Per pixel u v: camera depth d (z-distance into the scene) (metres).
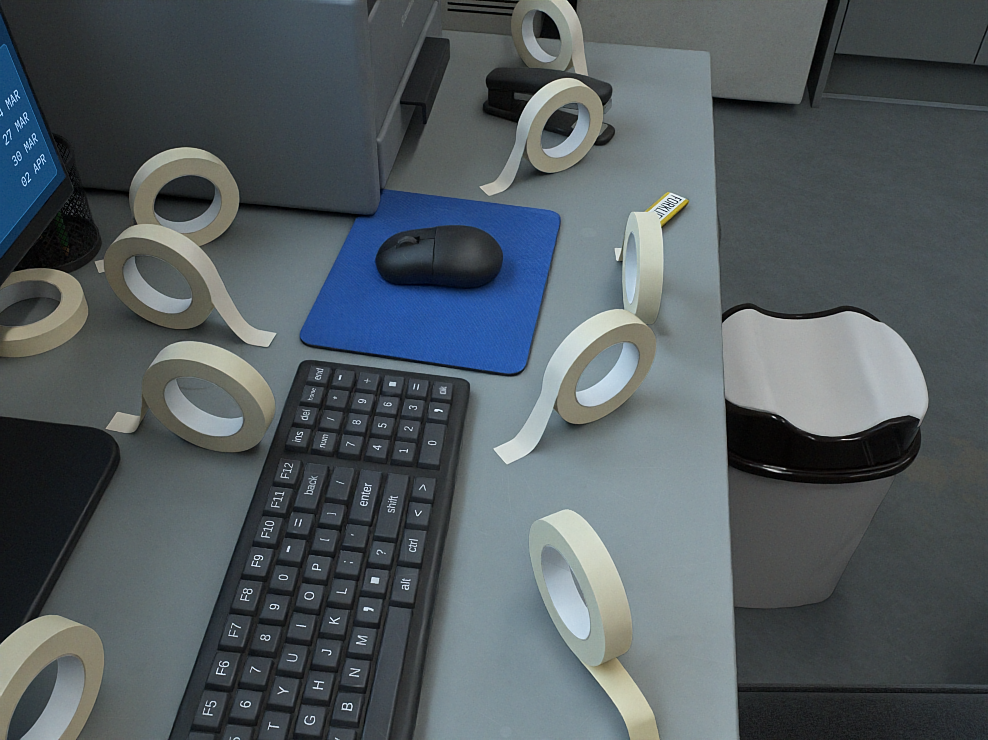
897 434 1.220
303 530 0.662
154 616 0.640
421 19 1.058
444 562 0.674
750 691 0.915
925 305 2.018
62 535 0.669
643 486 0.725
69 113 0.908
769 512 1.321
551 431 0.762
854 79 2.577
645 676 0.617
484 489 0.720
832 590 1.503
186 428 0.730
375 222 0.943
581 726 0.593
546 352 0.825
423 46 1.066
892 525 1.618
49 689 0.603
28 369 0.798
